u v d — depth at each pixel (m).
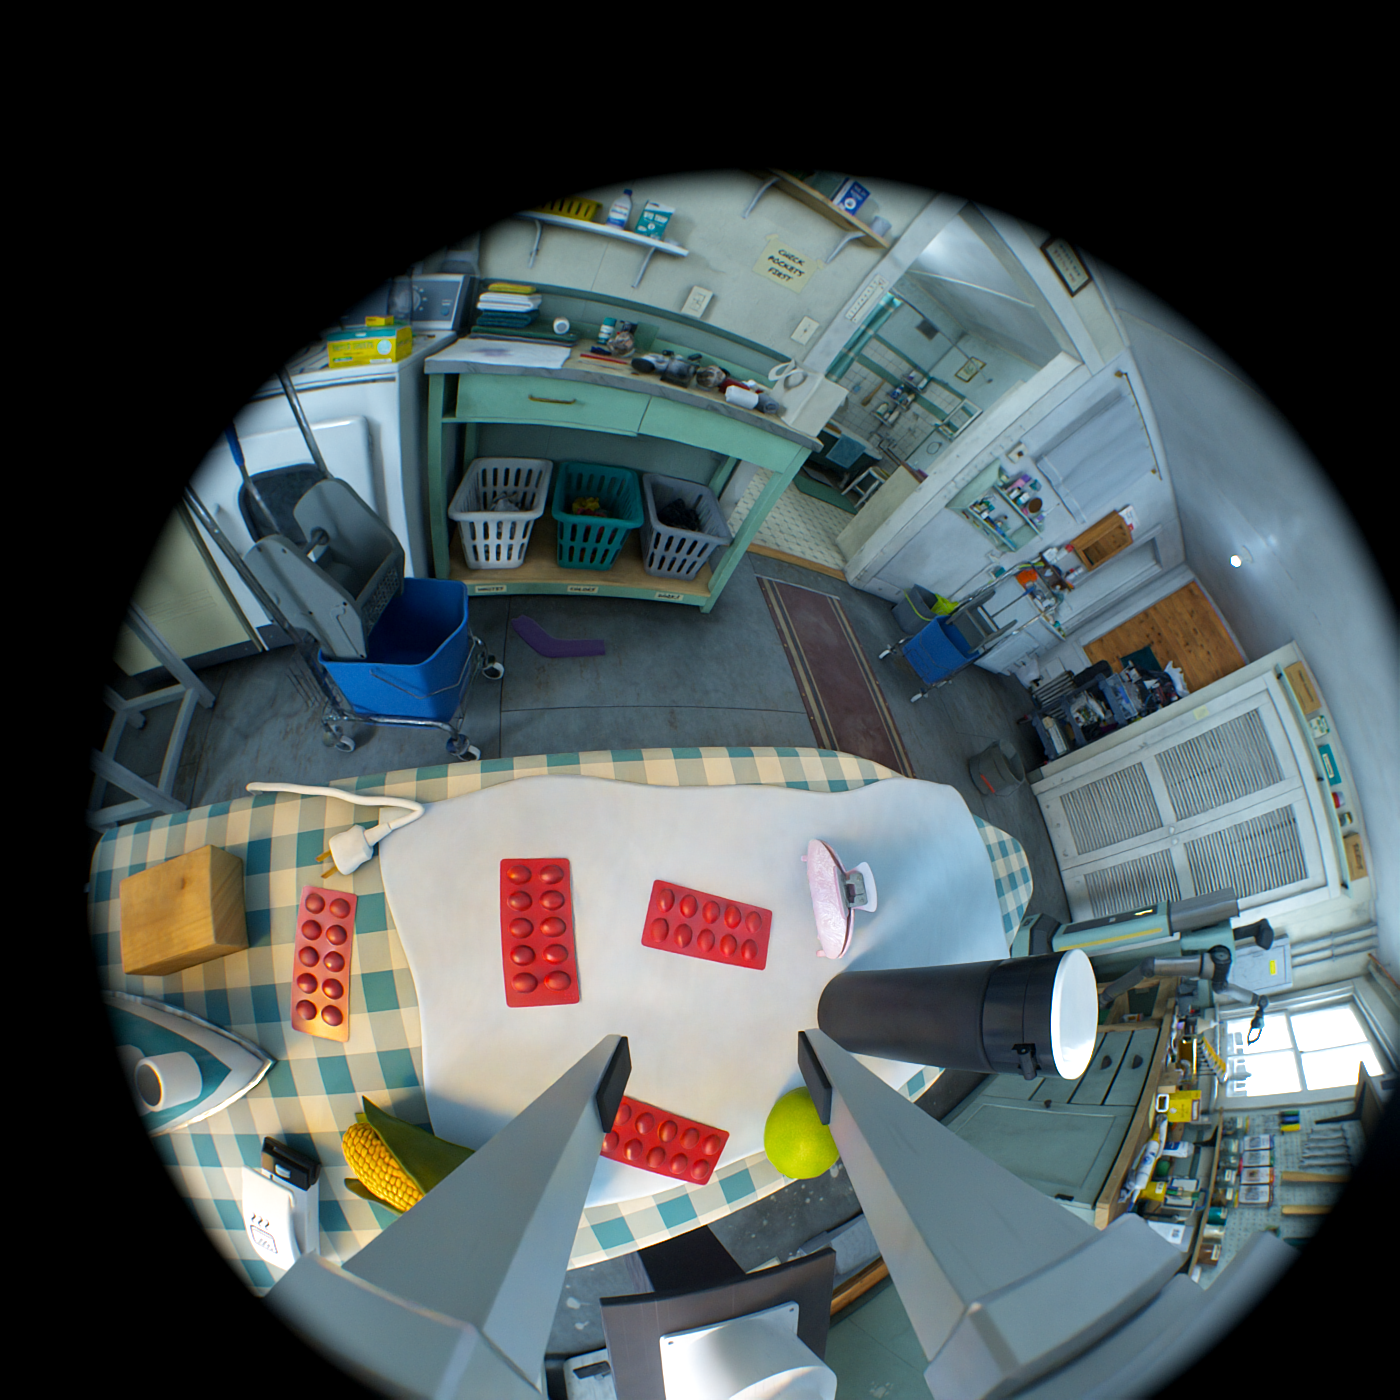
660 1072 0.237
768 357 0.796
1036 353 1.056
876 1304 0.826
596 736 1.201
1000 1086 1.386
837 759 0.402
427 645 0.836
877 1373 0.505
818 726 1.687
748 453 0.866
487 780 0.237
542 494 0.907
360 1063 0.143
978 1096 1.386
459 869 0.213
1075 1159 0.750
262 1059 0.097
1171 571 1.977
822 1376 0.129
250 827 0.130
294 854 0.150
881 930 0.363
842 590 2.230
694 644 1.506
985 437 1.197
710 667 1.508
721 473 1.291
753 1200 0.233
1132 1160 0.596
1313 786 0.860
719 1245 0.312
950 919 0.418
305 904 0.146
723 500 1.500
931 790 0.467
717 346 0.722
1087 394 0.740
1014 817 2.418
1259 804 1.222
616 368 0.513
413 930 0.186
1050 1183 0.708
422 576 0.833
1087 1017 0.159
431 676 0.671
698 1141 0.228
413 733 0.900
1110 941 1.452
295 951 0.136
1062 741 2.776
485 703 1.040
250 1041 0.097
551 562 1.160
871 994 0.262
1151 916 1.287
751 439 0.816
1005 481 1.361
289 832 0.150
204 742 0.447
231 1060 0.075
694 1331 0.165
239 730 0.540
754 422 0.736
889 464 2.862
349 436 0.271
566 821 0.258
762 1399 0.103
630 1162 0.205
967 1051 0.184
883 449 2.717
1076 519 1.584
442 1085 0.167
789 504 2.409
